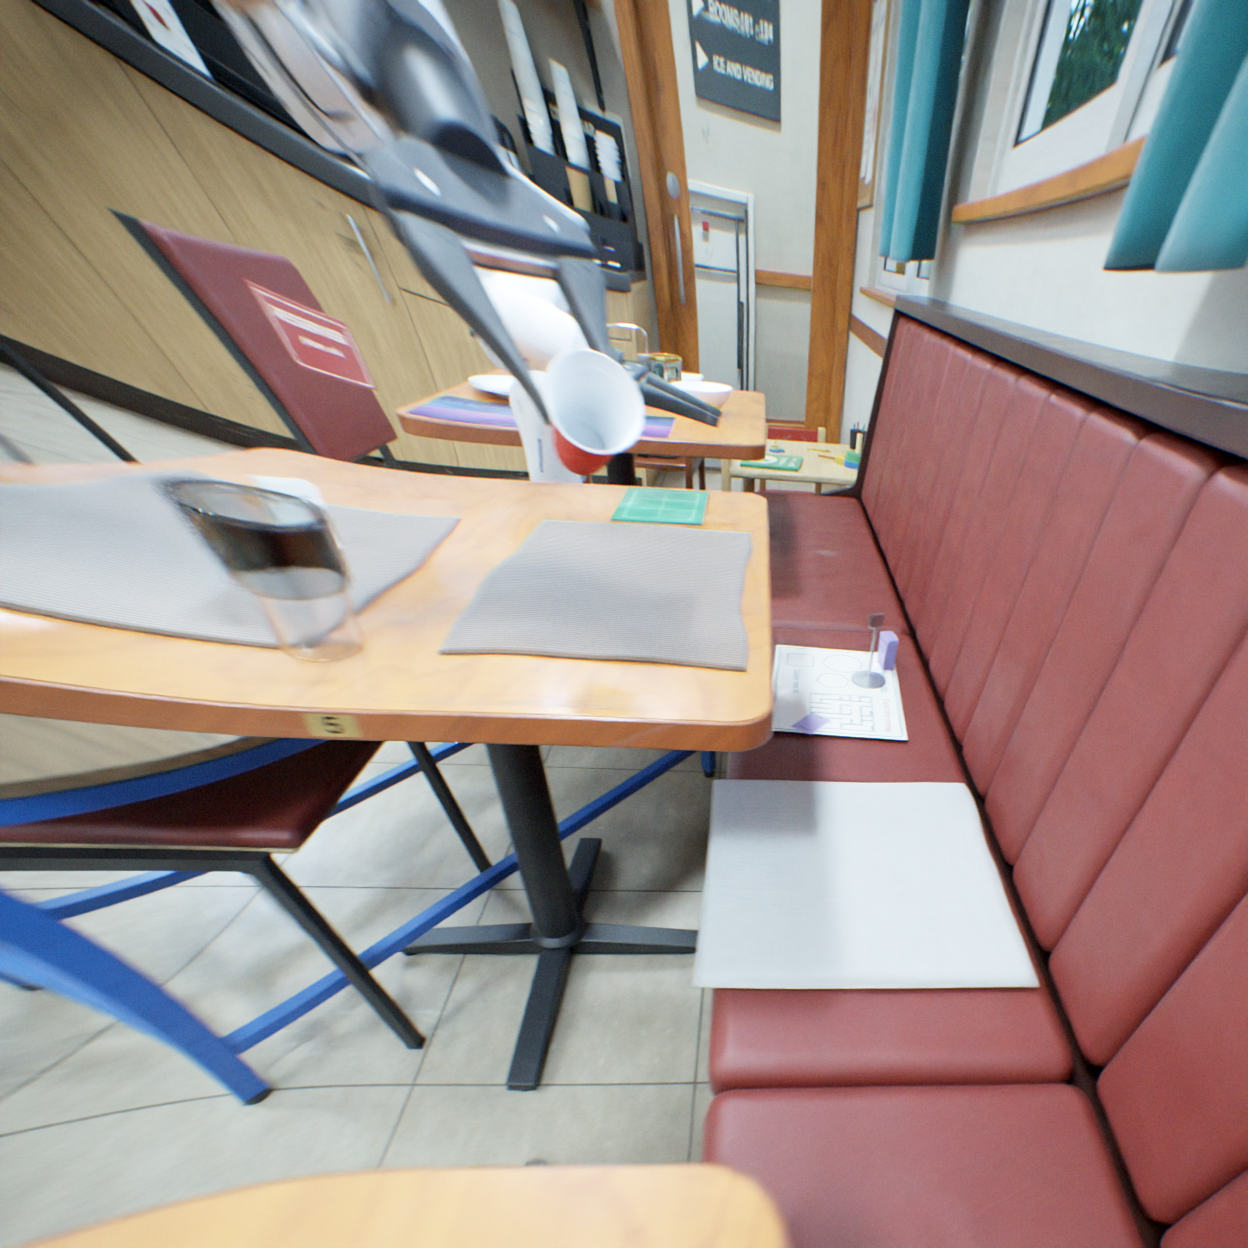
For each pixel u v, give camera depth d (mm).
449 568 834
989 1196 609
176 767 826
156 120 3067
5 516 748
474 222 578
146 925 1332
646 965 1341
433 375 3326
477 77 3366
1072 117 1335
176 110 3048
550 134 3382
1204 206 540
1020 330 1165
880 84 2984
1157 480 694
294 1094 1094
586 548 913
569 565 862
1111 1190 622
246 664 623
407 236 557
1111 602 758
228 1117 1069
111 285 3294
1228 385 652
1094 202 1087
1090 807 759
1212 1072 543
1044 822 856
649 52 3371
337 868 1472
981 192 1701
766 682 675
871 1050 714
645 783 1594
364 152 552
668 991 1299
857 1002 757
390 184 553
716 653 706
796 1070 699
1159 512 685
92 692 570
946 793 1026
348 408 1728
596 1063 1176
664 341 3770
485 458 3541
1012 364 1164
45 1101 1105
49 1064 1144
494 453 3529
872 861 919
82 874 1421
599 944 1315
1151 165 626
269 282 1642
